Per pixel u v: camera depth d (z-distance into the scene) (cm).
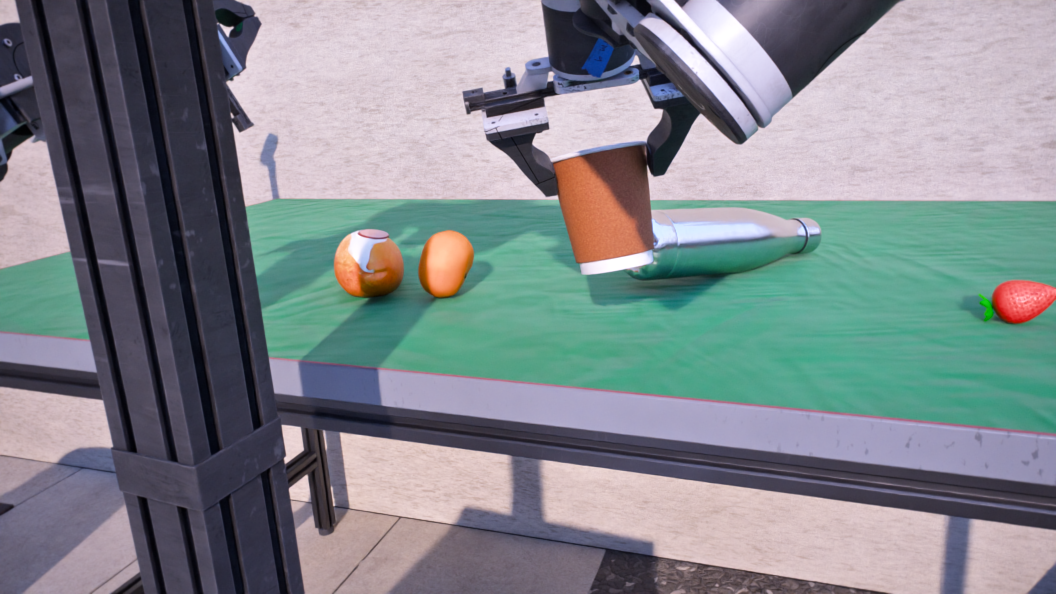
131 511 42.1
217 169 39.7
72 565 170.4
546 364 60.0
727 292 75.9
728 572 155.1
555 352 62.4
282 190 168.4
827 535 147.2
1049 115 117.3
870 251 88.3
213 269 39.1
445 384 59.1
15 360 77.5
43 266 107.3
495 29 142.7
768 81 25.1
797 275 80.3
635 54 49.8
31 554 175.6
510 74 52.3
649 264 73.9
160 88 35.6
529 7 139.5
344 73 155.7
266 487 44.5
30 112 47.6
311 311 78.0
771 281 78.7
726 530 154.1
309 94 159.7
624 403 54.0
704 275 79.8
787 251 83.8
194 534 40.2
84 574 166.9
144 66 35.7
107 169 35.7
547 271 88.1
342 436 181.2
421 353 64.1
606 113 139.9
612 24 36.7
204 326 38.8
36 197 194.0
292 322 74.7
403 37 149.3
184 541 40.9
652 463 55.5
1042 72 116.2
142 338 37.8
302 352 66.1
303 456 168.9
